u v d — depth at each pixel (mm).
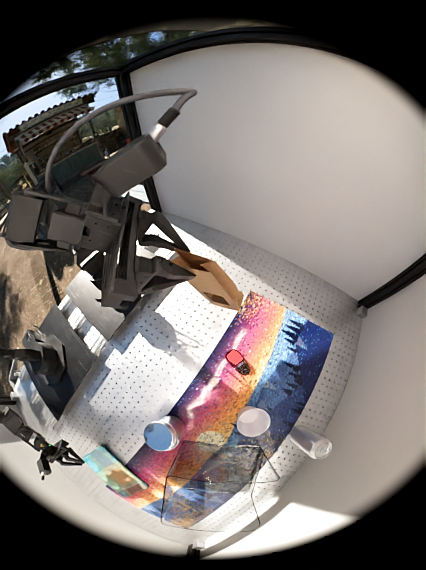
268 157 342
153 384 434
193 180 549
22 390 337
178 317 542
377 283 420
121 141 5164
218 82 181
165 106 288
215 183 517
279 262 644
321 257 524
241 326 522
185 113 301
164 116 61
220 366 463
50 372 362
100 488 178
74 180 3360
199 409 398
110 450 296
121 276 148
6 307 1289
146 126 380
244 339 502
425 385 102
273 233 575
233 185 489
